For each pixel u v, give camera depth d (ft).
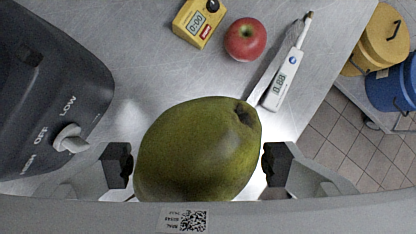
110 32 1.153
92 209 0.186
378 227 0.167
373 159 4.613
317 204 0.196
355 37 1.338
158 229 0.169
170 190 0.278
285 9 1.280
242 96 1.231
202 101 0.314
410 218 0.170
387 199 0.196
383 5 2.893
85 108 0.873
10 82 0.574
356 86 3.911
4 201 0.182
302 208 0.191
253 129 0.312
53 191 0.232
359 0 1.355
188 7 1.065
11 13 0.593
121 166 0.309
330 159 4.471
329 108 4.500
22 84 0.579
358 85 3.918
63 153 0.930
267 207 0.194
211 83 1.212
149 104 1.168
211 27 1.140
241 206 0.196
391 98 3.412
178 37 1.197
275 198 4.299
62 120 0.766
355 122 4.573
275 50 1.264
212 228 0.172
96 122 1.049
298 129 1.267
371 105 3.944
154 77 1.175
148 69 1.172
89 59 0.870
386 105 3.620
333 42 1.314
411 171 4.765
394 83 3.253
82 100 0.819
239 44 1.038
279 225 0.175
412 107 3.179
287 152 0.323
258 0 1.261
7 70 0.564
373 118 3.967
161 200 0.289
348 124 4.549
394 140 4.706
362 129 4.592
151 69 1.174
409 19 3.458
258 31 1.022
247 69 1.239
